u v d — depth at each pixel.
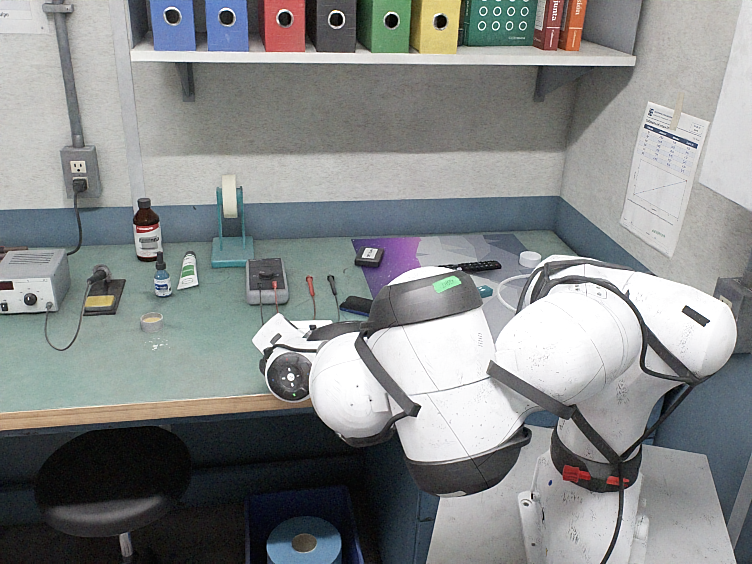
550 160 1.930
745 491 1.272
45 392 1.234
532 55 1.486
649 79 1.517
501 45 1.588
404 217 1.926
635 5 1.514
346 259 1.783
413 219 1.933
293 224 1.878
